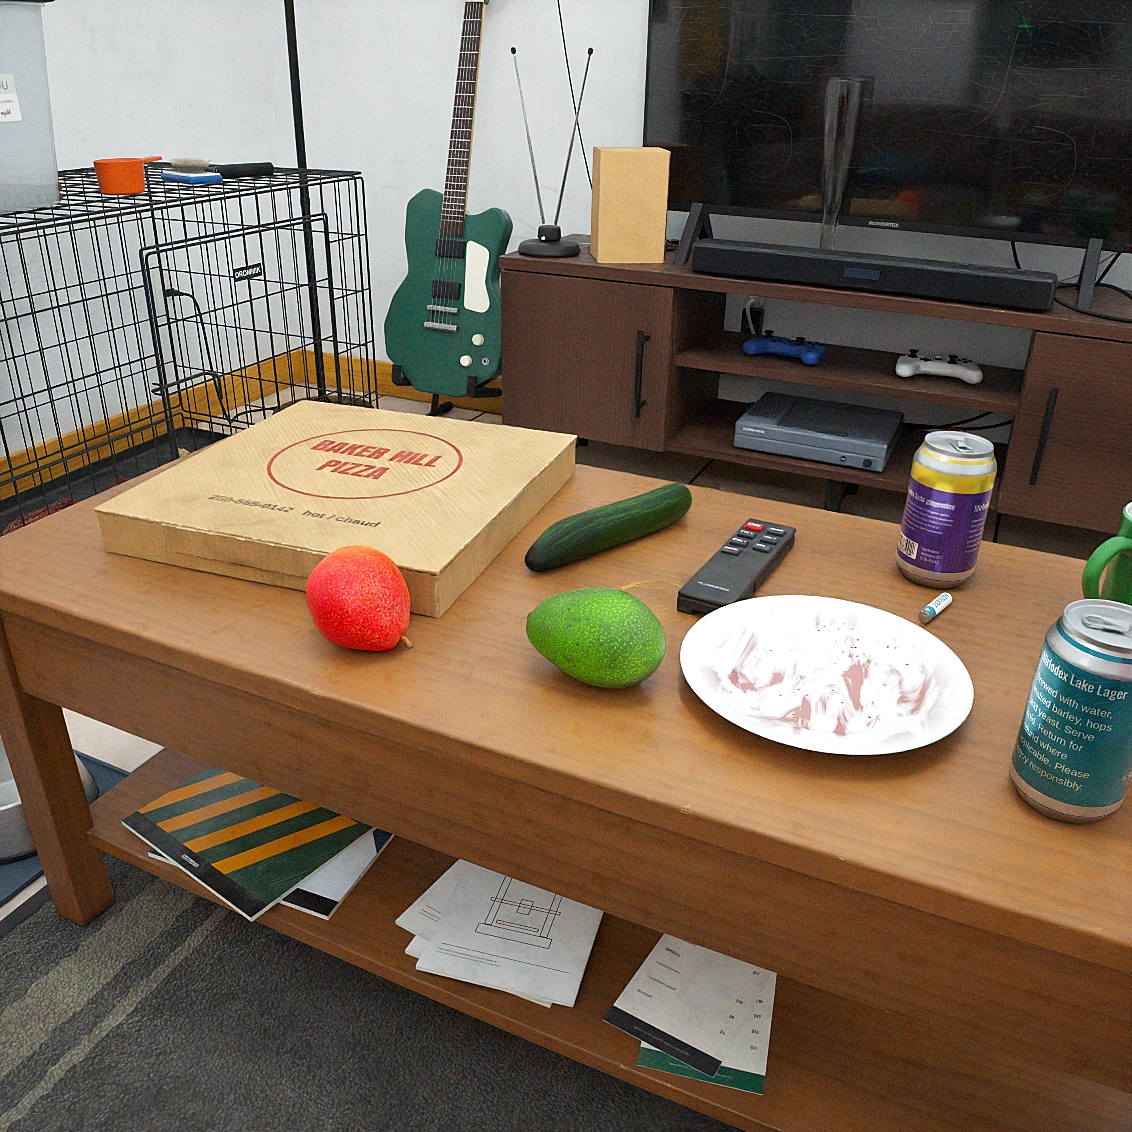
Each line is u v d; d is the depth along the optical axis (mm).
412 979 840
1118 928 494
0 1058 874
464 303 2189
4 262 1906
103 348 2170
